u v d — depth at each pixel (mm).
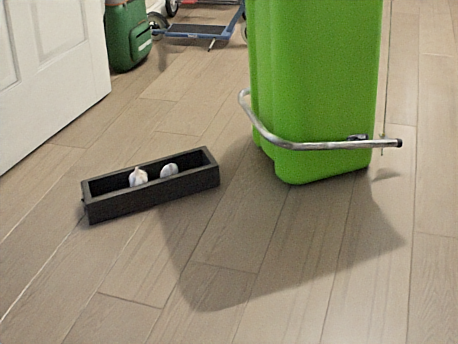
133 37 2414
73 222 1572
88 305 1295
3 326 1243
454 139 1834
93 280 1367
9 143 1806
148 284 1347
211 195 1646
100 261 1426
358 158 1670
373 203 1565
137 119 2085
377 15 1487
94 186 1634
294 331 1199
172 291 1326
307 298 1278
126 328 1231
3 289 1349
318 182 1669
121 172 1653
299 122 1551
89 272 1392
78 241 1499
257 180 1697
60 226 1559
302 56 1466
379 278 1315
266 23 1539
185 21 3045
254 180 1698
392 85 2213
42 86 1913
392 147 1813
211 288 1325
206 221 1544
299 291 1299
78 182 1746
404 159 1747
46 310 1285
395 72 2321
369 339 1163
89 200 1539
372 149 1809
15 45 1761
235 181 1700
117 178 1655
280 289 1309
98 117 2123
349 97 1568
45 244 1494
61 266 1416
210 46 2622
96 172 1790
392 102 2086
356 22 1474
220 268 1382
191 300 1295
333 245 1427
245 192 1648
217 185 1680
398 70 2337
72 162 1852
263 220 1532
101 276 1378
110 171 1790
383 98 2118
